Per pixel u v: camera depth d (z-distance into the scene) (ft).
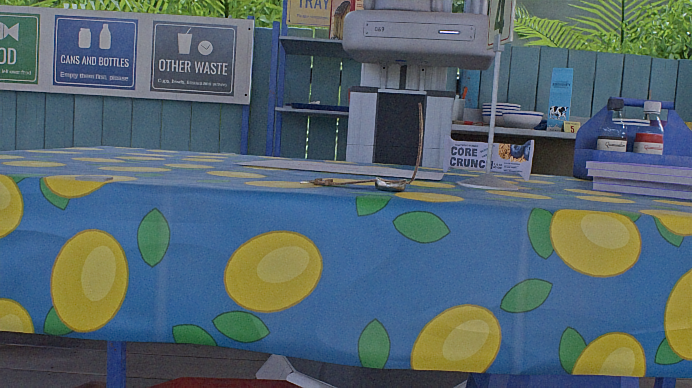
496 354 1.594
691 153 3.732
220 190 1.567
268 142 7.279
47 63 8.342
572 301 1.605
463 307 1.588
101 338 1.538
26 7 8.255
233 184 1.711
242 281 1.571
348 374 4.490
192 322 1.577
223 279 1.571
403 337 1.572
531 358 1.600
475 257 1.585
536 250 1.591
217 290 1.572
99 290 1.539
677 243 1.605
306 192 1.609
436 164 5.032
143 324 1.553
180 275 1.564
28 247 1.540
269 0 27.327
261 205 1.563
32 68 8.341
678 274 1.608
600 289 1.607
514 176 3.395
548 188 2.512
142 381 6.028
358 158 5.136
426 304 1.579
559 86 7.794
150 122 8.728
